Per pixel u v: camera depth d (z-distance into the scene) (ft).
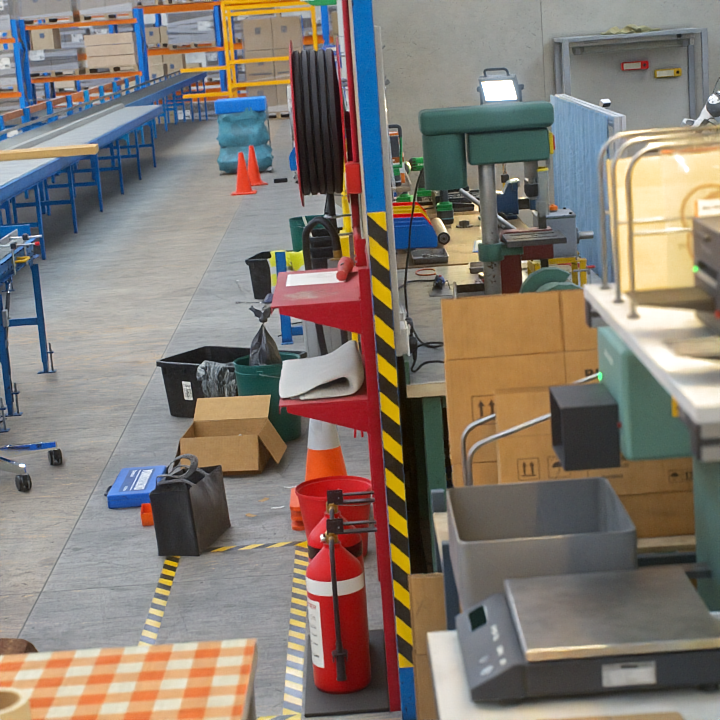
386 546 14.722
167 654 8.804
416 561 19.054
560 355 10.732
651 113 29.318
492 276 15.824
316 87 17.453
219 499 20.458
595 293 7.991
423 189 27.336
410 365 15.074
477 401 10.747
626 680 7.570
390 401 14.234
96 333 35.023
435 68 29.191
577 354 10.732
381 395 14.223
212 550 19.982
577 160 22.076
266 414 24.104
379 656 16.216
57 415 27.704
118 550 20.254
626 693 7.662
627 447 8.713
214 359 27.836
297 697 15.477
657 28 28.509
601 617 7.860
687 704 7.500
